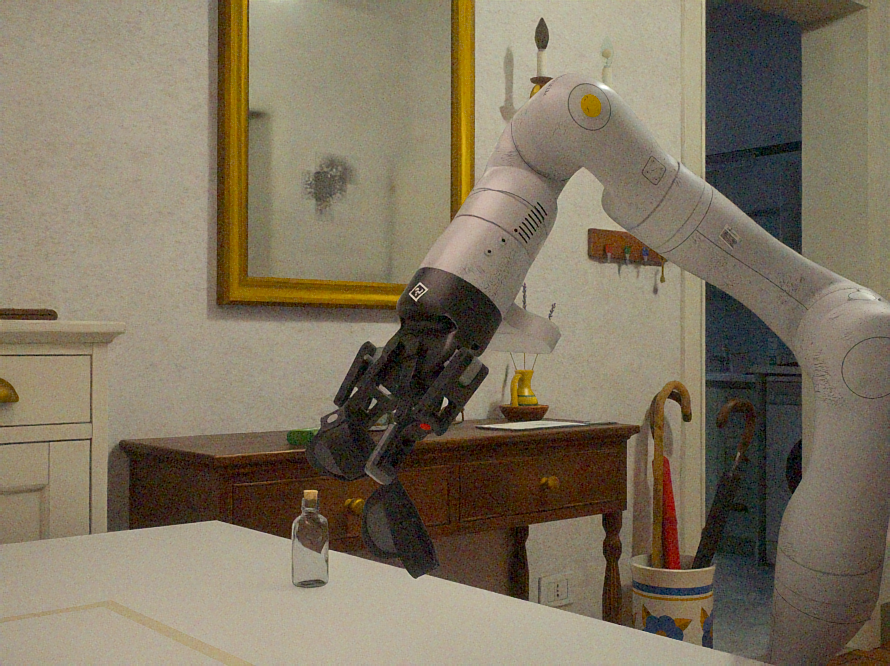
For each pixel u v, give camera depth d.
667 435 2.900
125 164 1.921
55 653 0.917
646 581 2.592
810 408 3.697
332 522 1.815
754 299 0.947
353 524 1.843
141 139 1.941
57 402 1.558
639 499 2.823
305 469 1.780
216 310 2.036
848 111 3.602
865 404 0.898
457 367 0.745
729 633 3.750
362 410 0.815
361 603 1.097
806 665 0.997
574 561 2.663
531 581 2.567
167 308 1.972
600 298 2.730
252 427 2.084
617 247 2.749
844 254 3.608
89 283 1.878
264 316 2.102
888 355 0.882
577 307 2.675
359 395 0.810
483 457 2.034
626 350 2.794
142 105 1.943
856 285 0.947
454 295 0.787
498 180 0.829
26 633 0.980
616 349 2.768
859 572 0.956
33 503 1.542
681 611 2.557
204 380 2.019
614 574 2.285
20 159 1.803
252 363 2.085
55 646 0.938
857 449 0.915
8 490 1.515
